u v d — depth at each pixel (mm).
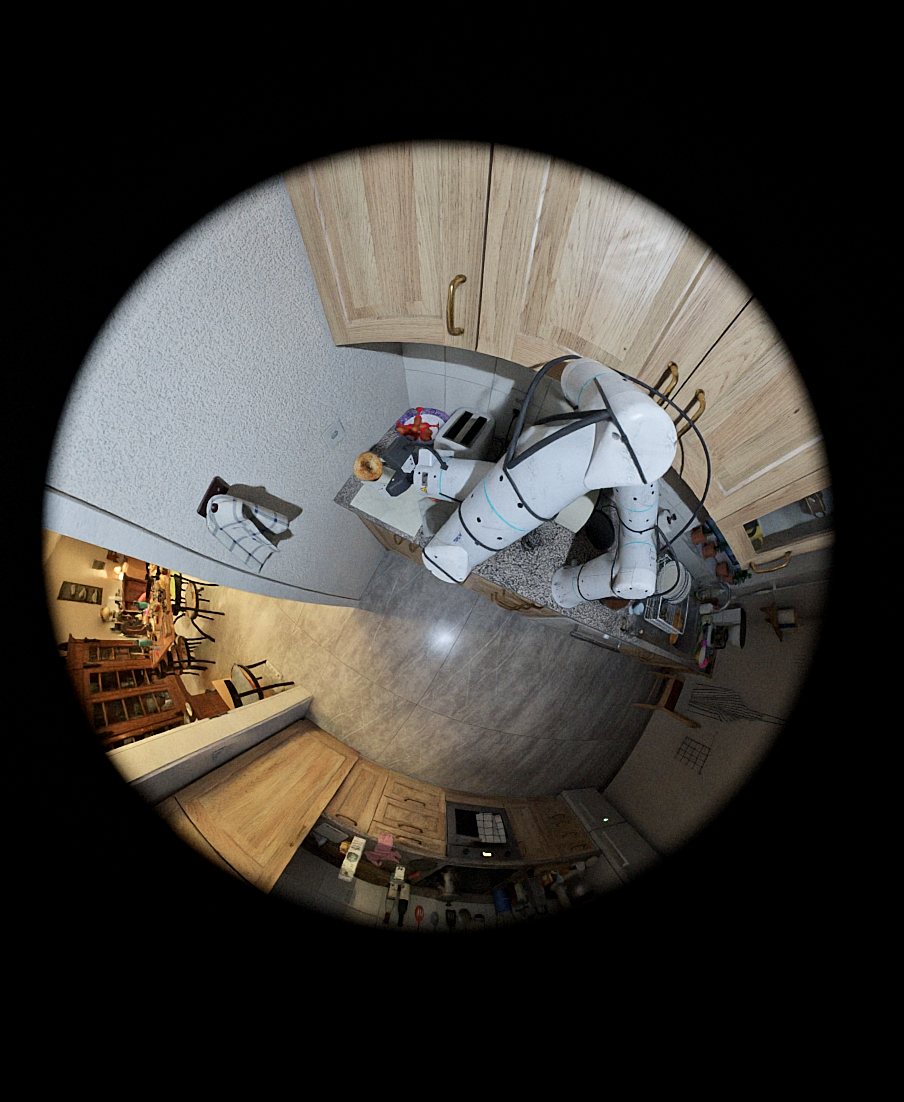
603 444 135
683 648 540
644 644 571
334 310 247
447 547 382
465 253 95
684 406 118
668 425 78
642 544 317
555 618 937
